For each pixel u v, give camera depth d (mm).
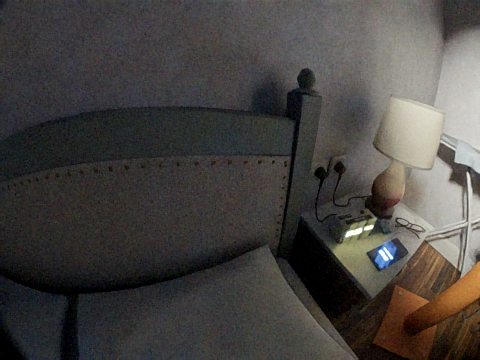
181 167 282
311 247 573
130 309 213
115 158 224
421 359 279
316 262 555
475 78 516
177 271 404
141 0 174
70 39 138
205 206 342
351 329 590
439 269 760
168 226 325
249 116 298
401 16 404
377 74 485
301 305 298
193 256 399
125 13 173
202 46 268
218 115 273
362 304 708
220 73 307
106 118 193
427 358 264
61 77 160
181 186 298
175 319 220
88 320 152
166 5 200
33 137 126
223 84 321
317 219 561
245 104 360
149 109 227
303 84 322
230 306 267
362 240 476
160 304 240
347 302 399
